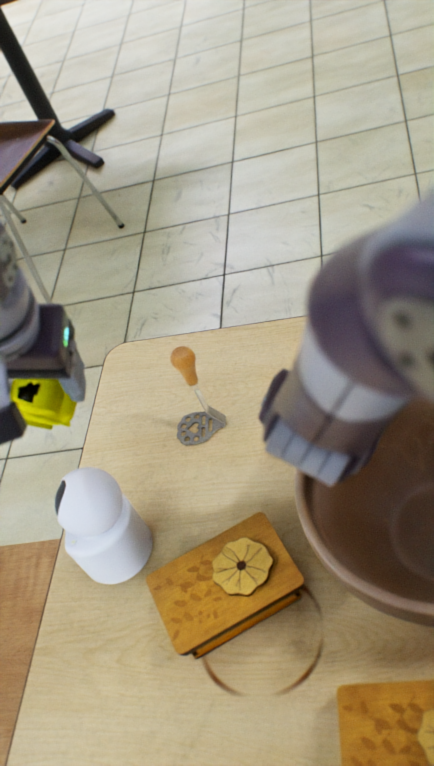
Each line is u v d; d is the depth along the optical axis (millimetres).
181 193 2731
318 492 801
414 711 695
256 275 2329
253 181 2643
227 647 827
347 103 2769
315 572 850
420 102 2636
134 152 3009
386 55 2893
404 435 859
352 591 708
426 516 842
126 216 2745
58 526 1951
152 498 982
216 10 3596
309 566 857
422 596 754
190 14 3656
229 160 2770
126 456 1040
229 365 1089
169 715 800
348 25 3125
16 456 2153
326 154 2612
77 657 874
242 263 2385
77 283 2580
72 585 936
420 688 706
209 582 838
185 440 1026
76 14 4091
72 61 3728
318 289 332
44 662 882
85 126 3173
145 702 816
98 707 829
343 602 819
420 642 769
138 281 2486
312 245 2338
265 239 2425
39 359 609
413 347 257
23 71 2892
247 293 2290
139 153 2993
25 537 1961
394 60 2854
